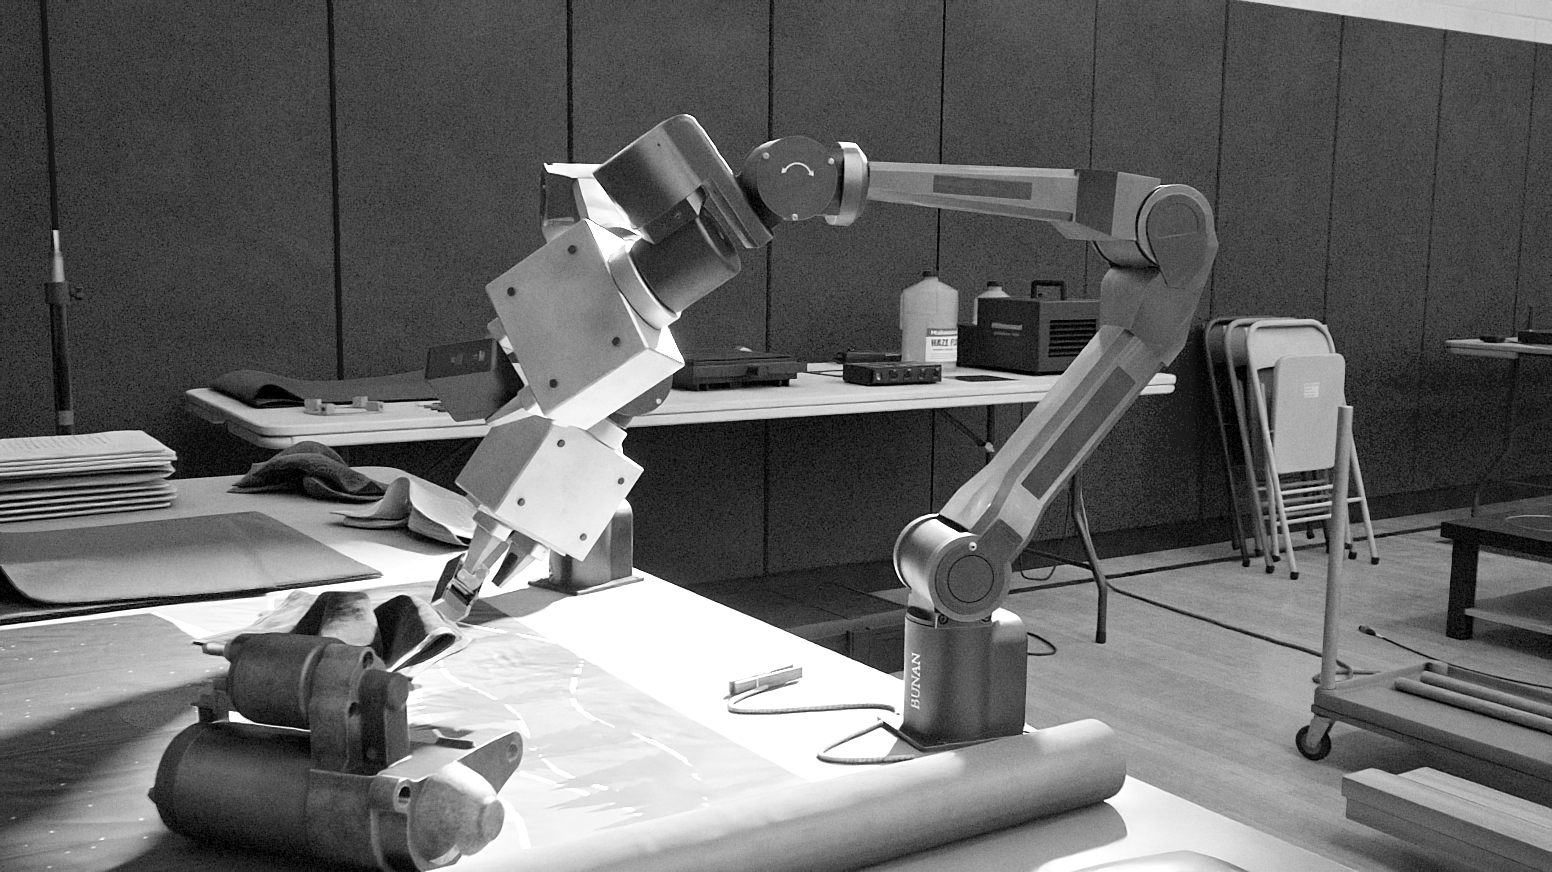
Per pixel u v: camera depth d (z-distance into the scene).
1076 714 3.494
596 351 0.994
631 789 0.973
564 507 1.151
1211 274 5.253
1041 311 3.956
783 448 4.373
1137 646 4.089
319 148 3.556
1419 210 5.838
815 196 0.993
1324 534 5.348
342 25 3.549
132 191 3.348
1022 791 0.901
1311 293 5.553
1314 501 5.712
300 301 3.576
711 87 4.099
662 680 1.215
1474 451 6.233
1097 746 0.942
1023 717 1.095
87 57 3.266
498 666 1.246
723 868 0.785
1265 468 5.009
